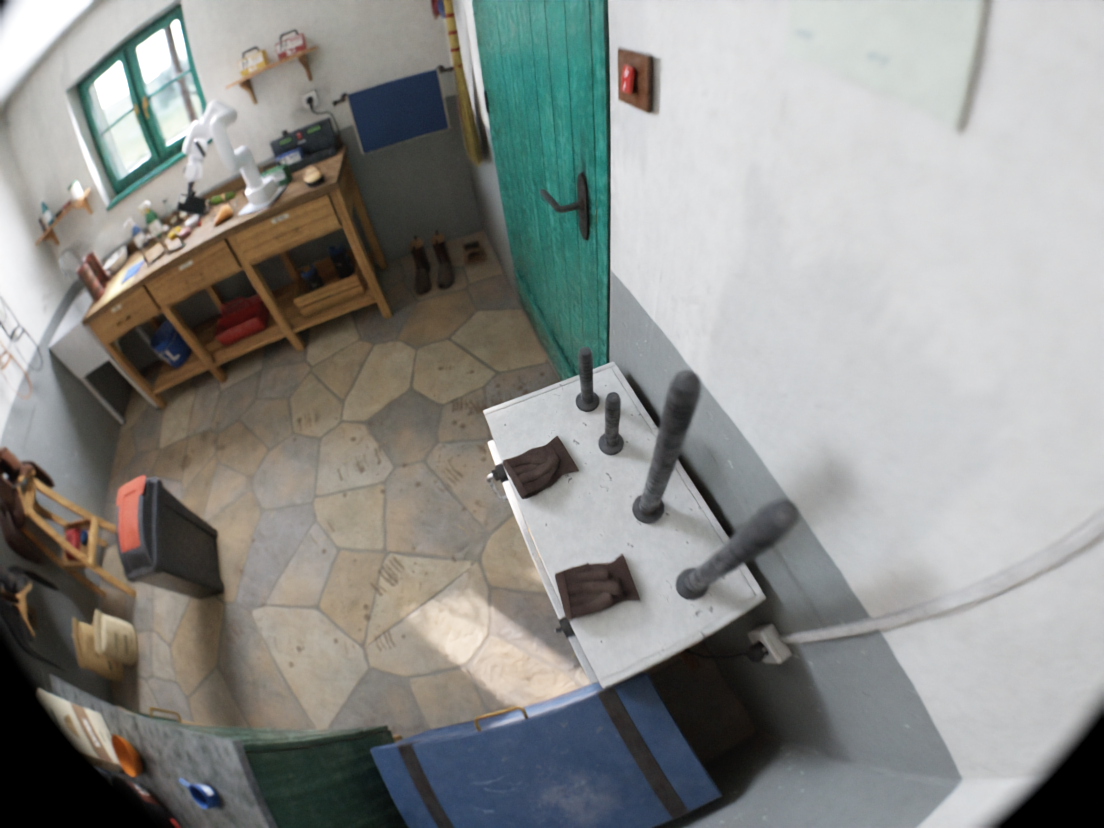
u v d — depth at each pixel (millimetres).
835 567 392
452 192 2417
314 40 1451
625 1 427
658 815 397
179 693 574
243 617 966
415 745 529
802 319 372
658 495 581
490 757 527
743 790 441
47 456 720
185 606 909
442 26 1715
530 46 780
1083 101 61
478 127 1691
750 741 703
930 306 227
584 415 823
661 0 369
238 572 1102
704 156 430
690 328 597
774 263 387
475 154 1607
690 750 522
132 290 1197
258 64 1298
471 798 436
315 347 2007
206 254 1373
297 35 1313
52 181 804
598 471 734
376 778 495
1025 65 91
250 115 1519
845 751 347
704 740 756
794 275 365
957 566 211
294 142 1675
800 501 445
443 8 1286
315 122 1704
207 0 962
